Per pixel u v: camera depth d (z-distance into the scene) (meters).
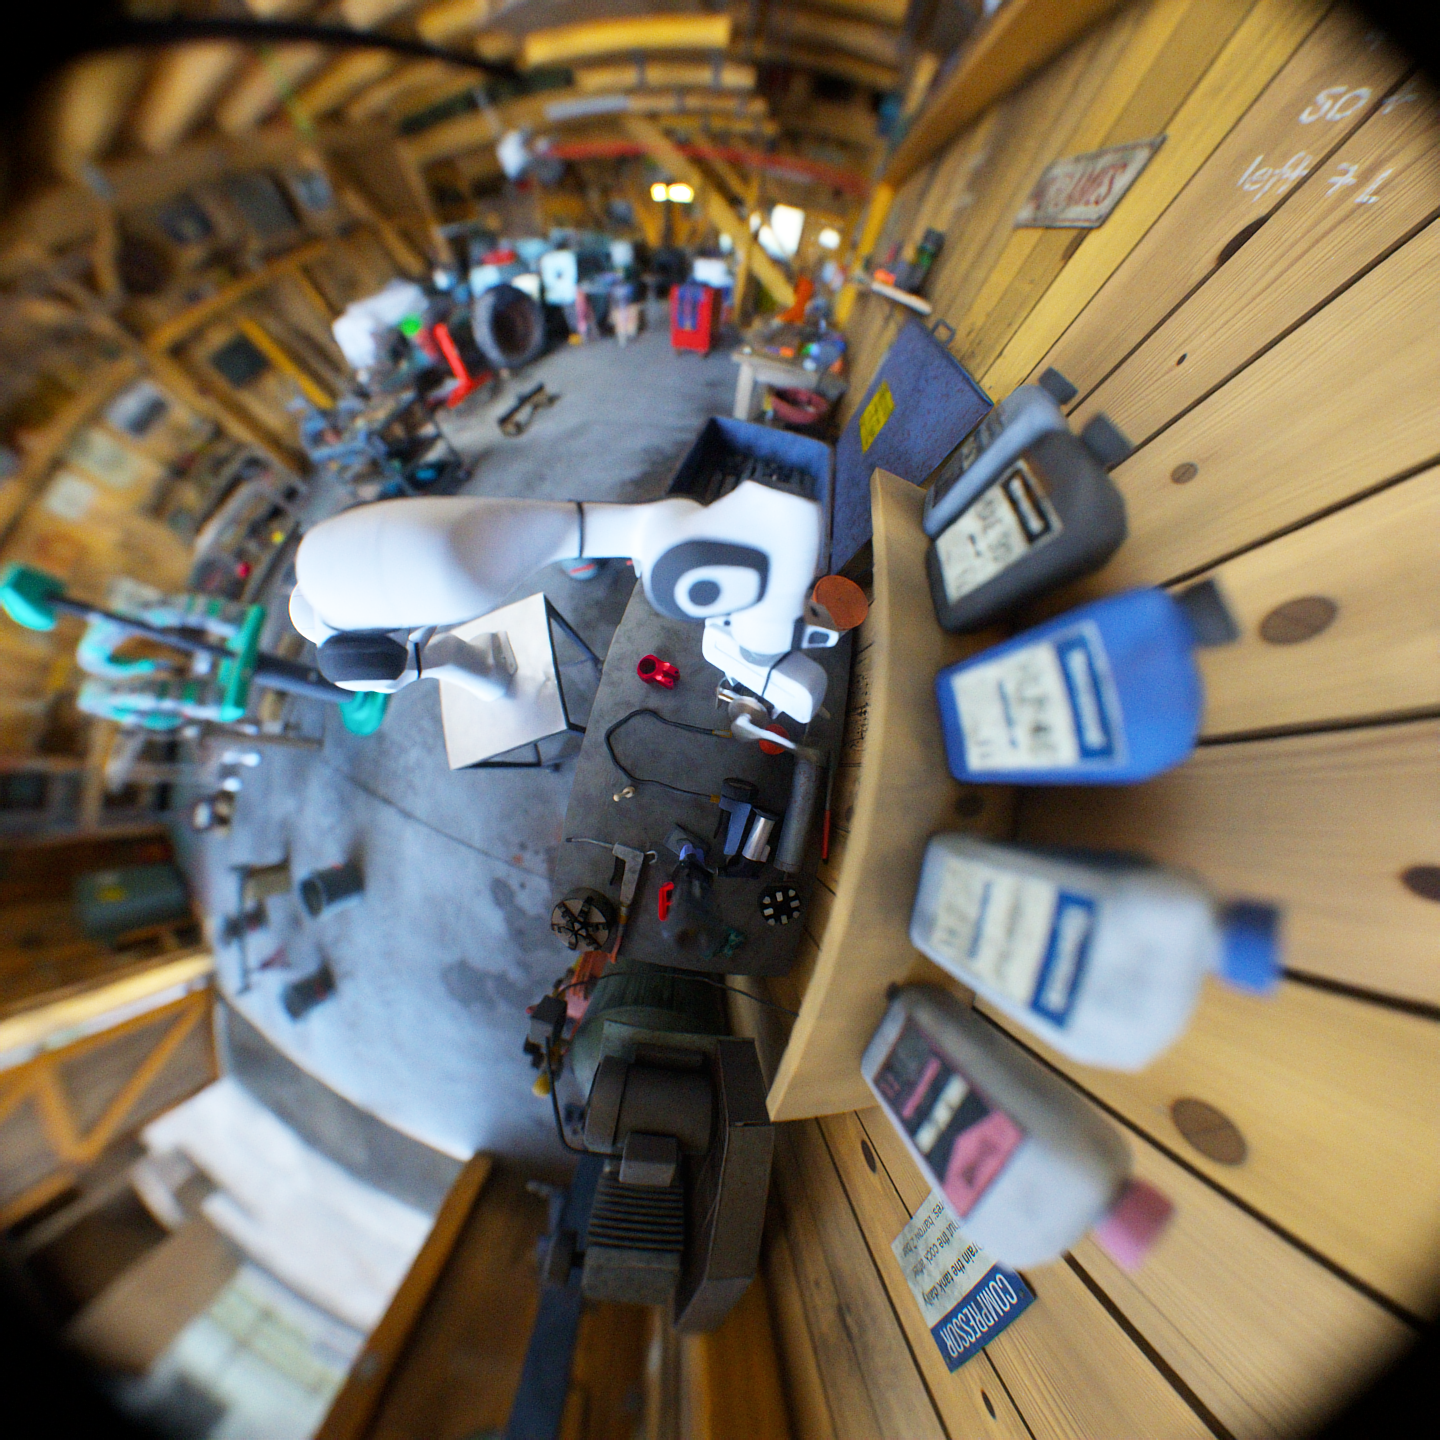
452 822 1.200
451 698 0.683
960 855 0.162
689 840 0.535
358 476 1.064
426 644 0.428
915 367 0.397
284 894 0.743
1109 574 0.152
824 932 0.517
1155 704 0.066
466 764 0.657
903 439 0.449
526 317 1.668
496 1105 0.734
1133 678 0.076
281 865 0.778
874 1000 0.172
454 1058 0.790
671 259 2.584
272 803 0.869
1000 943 0.106
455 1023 0.877
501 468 1.723
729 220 1.387
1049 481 0.112
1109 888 0.065
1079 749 0.106
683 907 0.254
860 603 0.622
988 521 0.171
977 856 0.148
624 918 0.495
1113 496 0.083
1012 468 0.138
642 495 1.779
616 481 1.788
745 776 0.614
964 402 0.273
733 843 0.556
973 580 0.195
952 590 0.221
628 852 0.530
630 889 0.512
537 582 1.551
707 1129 0.210
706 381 2.286
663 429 1.985
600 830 0.552
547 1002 0.404
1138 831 0.107
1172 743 0.059
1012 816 0.223
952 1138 0.055
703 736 0.620
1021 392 0.126
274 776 0.917
